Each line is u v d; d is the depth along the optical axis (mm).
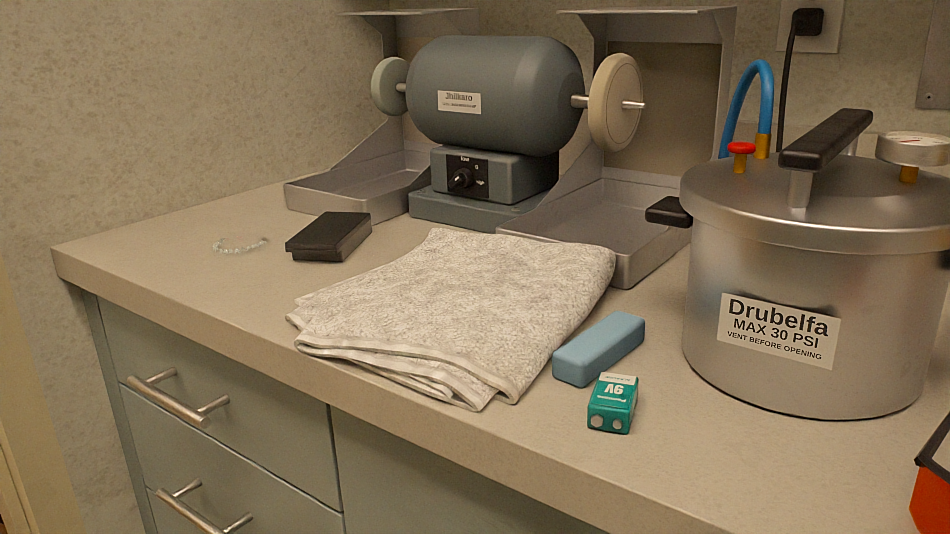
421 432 482
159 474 870
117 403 881
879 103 770
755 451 412
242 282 681
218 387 694
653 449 417
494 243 654
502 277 589
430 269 612
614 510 397
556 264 603
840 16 762
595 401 435
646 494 381
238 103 964
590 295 568
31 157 767
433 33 962
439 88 780
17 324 789
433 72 785
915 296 406
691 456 410
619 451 417
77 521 894
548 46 735
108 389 885
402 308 537
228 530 719
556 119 742
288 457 652
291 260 733
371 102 1166
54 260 803
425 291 566
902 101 756
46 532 864
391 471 556
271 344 566
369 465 573
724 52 713
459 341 486
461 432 456
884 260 393
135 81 843
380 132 1017
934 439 347
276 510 702
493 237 663
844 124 452
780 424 436
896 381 428
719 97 728
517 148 768
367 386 504
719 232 444
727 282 446
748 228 410
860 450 409
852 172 449
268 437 663
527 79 720
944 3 702
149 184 884
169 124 889
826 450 410
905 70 745
